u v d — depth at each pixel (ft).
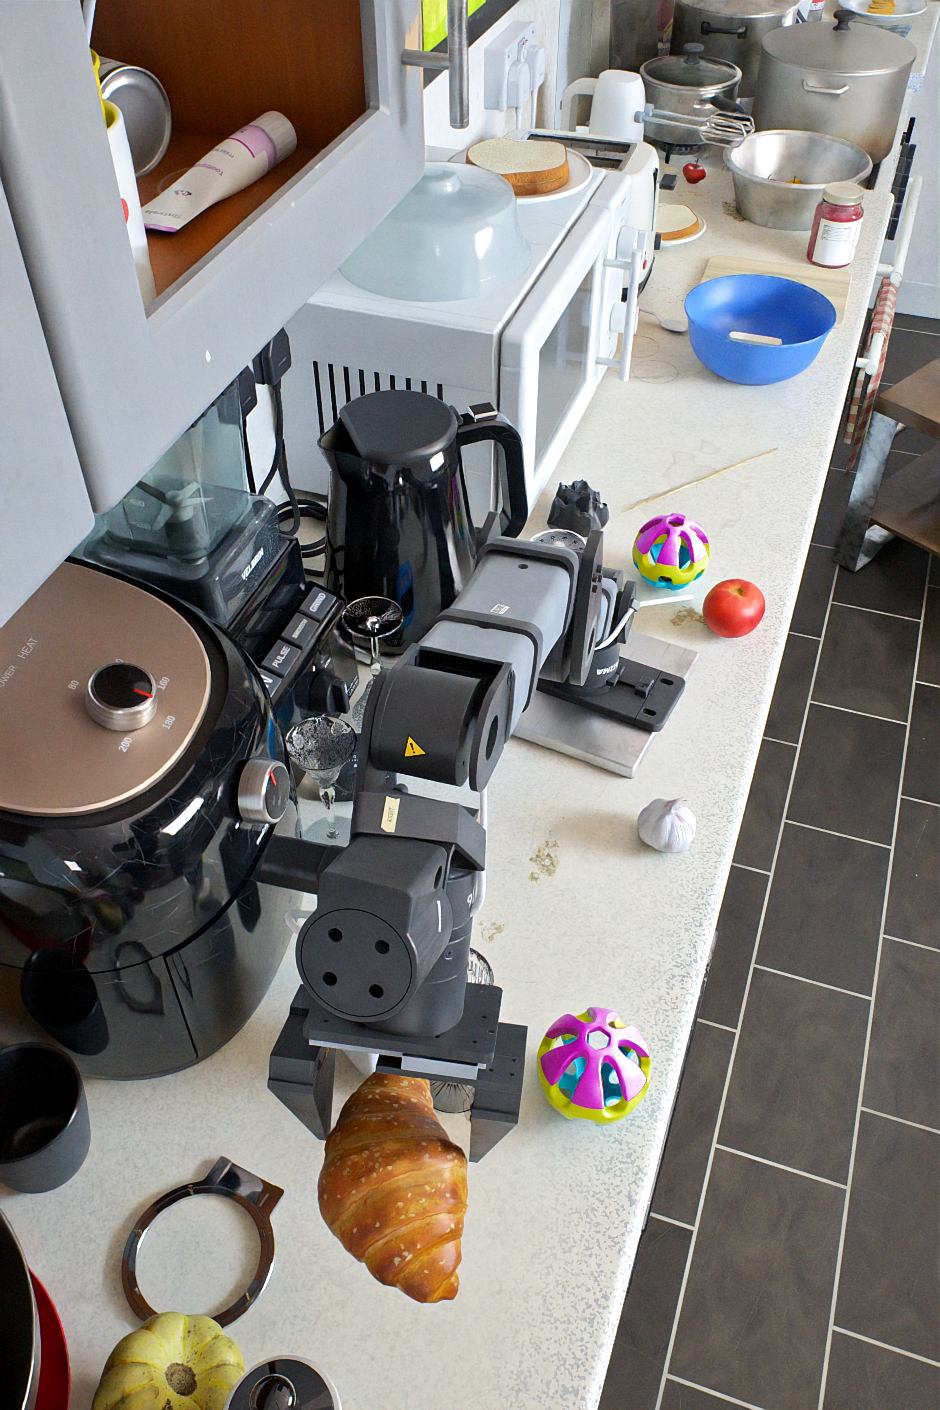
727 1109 6.072
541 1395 2.489
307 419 4.417
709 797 3.625
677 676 3.869
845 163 6.520
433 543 3.724
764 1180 5.816
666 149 7.447
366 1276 2.656
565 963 3.219
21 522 1.519
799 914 6.902
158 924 2.535
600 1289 2.635
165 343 1.738
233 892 2.722
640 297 5.874
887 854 7.203
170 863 2.481
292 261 2.056
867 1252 5.577
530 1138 2.877
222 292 1.857
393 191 2.400
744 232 6.385
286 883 2.818
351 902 1.759
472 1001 2.198
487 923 3.309
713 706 3.897
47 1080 2.826
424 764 1.944
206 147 2.554
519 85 5.767
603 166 5.578
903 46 6.731
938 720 7.985
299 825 3.099
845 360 5.442
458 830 1.930
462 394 4.113
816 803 7.485
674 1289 5.466
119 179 1.792
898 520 8.649
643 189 5.462
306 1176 2.814
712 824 3.552
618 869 3.437
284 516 4.574
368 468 3.553
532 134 5.763
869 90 6.618
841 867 7.136
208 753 2.588
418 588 3.801
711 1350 5.286
